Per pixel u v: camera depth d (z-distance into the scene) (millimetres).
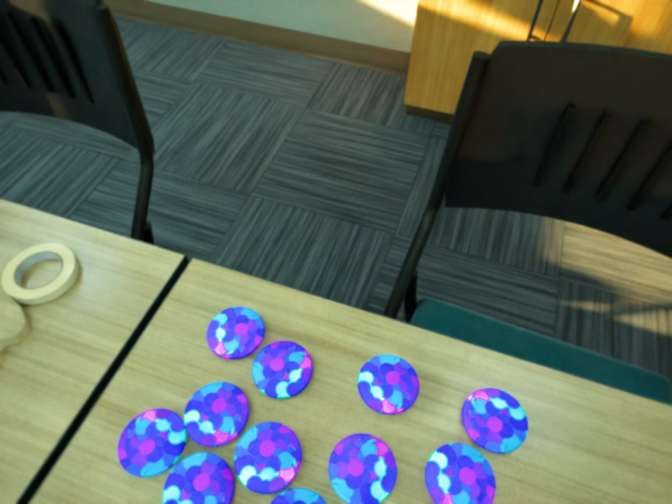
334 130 1827
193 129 1826
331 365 476
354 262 1462
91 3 667
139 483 412
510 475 417
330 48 2067
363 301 1380
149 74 2035
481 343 791
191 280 535
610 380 754
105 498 405
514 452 428
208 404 443
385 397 448
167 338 493
